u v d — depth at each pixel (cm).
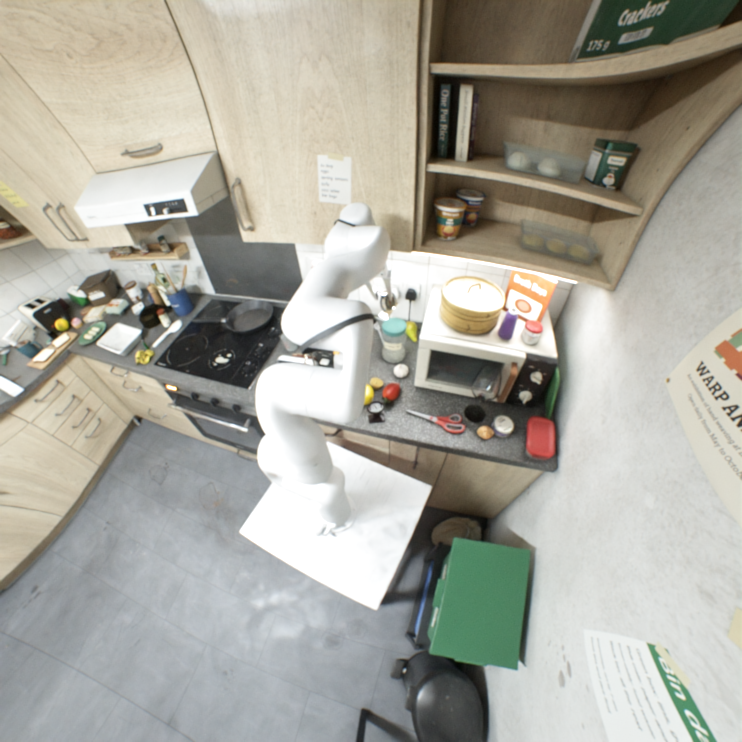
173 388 133.1
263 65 51.4
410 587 144.2
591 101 59.6
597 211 79.3
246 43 49.0
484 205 92.8
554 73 43.2
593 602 51.2
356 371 45.4
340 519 82.4
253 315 147.3
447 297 93.0
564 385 101.8
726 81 42.4
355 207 64.6
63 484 150.9
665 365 47.7
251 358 128.7
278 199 79.1
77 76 61.8
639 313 58.8
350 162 66.8
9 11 57.9
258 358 128.5
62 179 86.8
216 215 123.1
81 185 86.8
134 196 71.6
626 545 47.4
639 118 58.6
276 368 48.8
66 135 74.0
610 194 59.9
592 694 45.3
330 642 126.3
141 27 51.8
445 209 76.4
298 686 112.2
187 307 151.2
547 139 69.6
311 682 113.4
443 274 119.4
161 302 156.3
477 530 139.0
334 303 45.7
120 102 63.2
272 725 103.2
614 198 57.7
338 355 109.8
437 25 48.9
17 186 95.1
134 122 66.3
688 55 39.4
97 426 169.7
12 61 64.5
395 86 50.4
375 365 124.4
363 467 100.0
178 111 62.1
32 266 152.9
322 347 48.1
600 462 67.0
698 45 38.9
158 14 49.6
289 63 50.4
